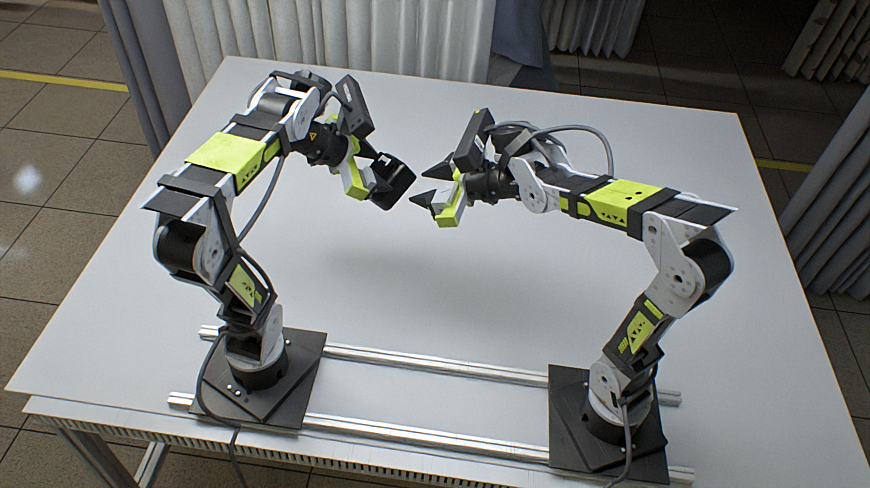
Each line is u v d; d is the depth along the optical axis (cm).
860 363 209.1
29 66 308.0
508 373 106.5
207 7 176.9
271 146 78.2
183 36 182.6
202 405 88.9
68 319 112.4
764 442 102.0
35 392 102.3
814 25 311.8
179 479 172.4
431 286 121.4
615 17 321.9
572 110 164.6
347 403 103.5
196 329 112.1
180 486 171.1
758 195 144.4
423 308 117.7
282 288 119.4
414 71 188.7
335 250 126.8
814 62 323.7
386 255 126.4
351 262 124.7
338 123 94.2
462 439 98.2
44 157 262.0
